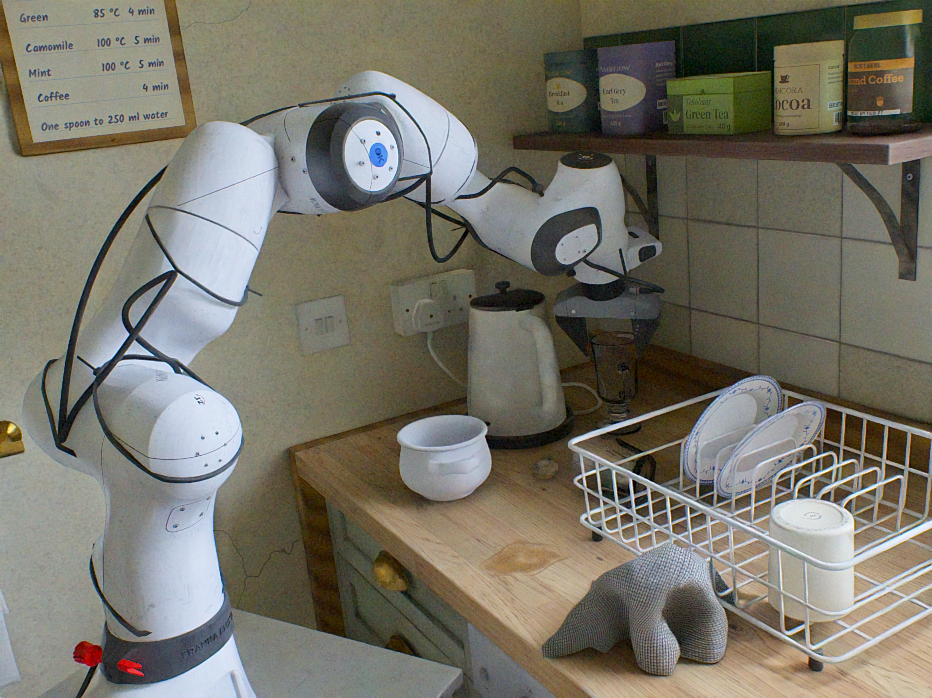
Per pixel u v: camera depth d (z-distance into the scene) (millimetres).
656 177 1613
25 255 1318
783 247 1414
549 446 1470
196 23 1370
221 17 1385
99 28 1294
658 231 1639
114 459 796
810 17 1283
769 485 1271
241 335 1497
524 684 1064
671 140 1277
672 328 1670
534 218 1238
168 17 1337
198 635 893
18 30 1246
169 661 878
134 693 873
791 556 919
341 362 1593
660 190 1617
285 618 1637
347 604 1619
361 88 1012
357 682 1022
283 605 1630
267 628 1140
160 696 874
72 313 1364
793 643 898
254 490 1561
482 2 1591
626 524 1205
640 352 1439
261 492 1568
